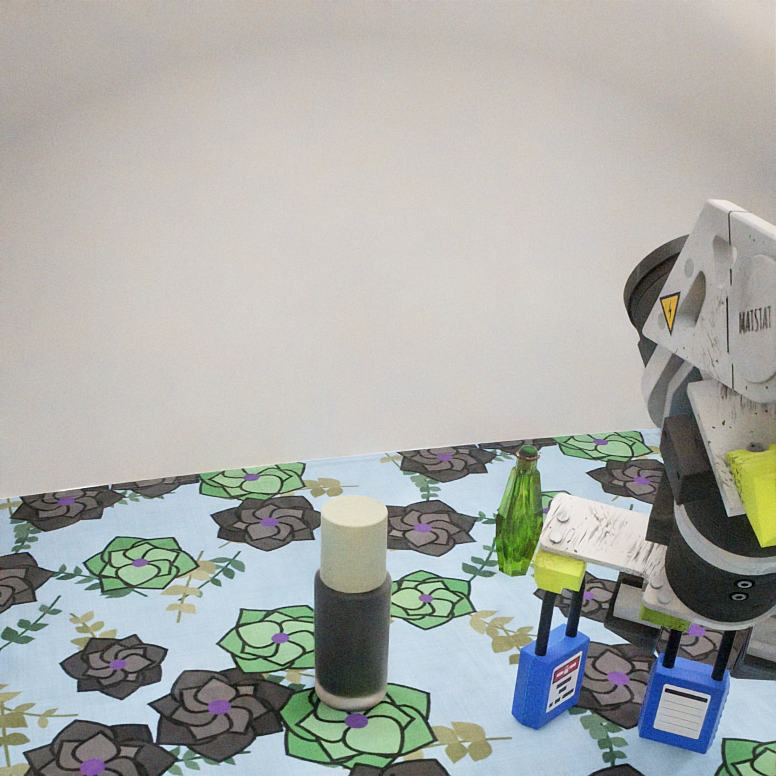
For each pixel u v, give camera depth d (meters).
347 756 0.520
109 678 0.566
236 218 0.658
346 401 0.767
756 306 0.270
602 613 0.630
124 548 0.679
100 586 0.641
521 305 0.757
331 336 0.731
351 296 0.716
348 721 0.542
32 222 0.621
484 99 0.651
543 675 0.517
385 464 0.787
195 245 0.662
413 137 0.655
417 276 0.720
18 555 0.670
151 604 0.626
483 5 0.609
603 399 0.829
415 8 0.600
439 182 0.680
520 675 0.529
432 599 0.637
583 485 0.769
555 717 0.547
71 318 0.668
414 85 0.633
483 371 0.783
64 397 0.701
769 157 0.729
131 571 0.656
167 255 0.661
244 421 0.754
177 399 0.728
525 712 0.536
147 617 0.615
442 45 0.620
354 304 0.721
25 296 0.649
